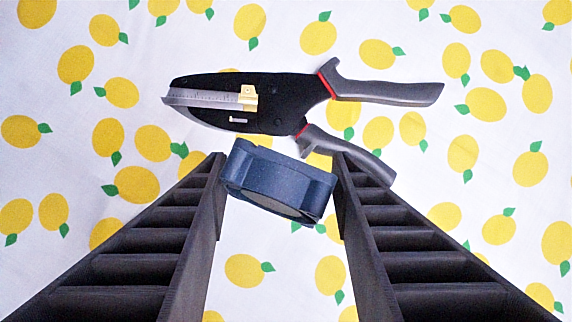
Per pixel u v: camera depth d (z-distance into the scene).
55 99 0.404
